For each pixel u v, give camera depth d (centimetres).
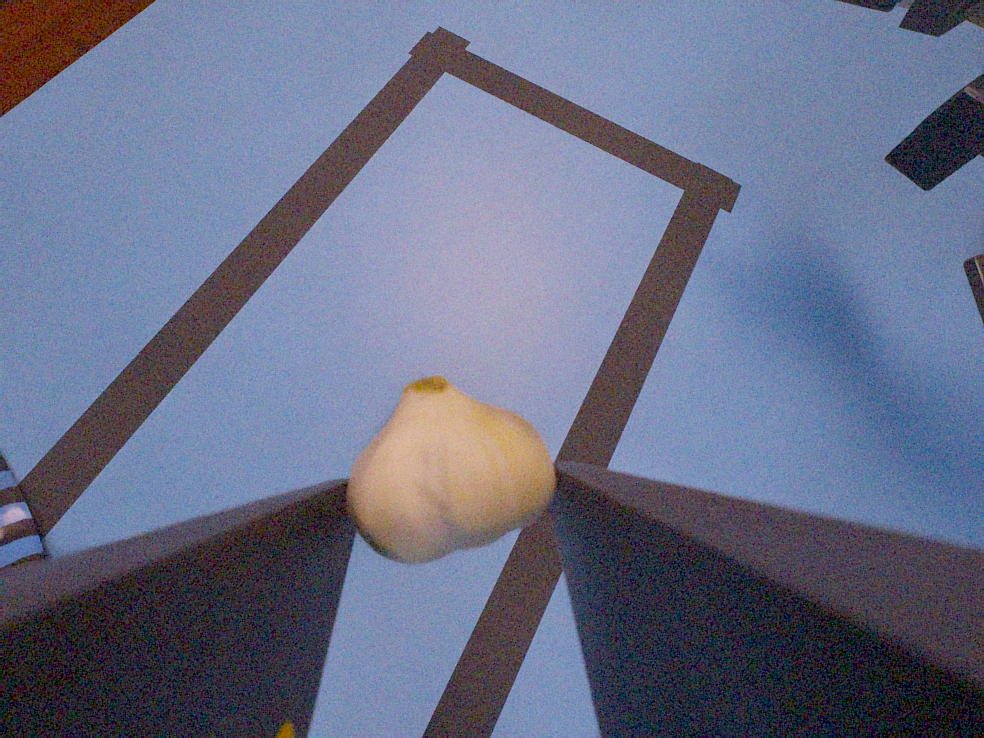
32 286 29.2
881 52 46.1
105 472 26.2
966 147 21.8
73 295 29.3
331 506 8.5
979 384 34.5
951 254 38.4
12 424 26.5
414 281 32.2
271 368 29.2
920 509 30.8
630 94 40.4
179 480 26.5
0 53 43.4
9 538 23.6
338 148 35.2
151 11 37.6
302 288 31.1
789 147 40.4
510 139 37.3
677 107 40.5
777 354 33.5
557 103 39.1
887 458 31.8
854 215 38.6
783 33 45.4
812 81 43.5
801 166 39.8
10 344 27.9
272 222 32.5
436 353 30.7
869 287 36.4
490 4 42.2
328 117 36.0
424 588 26.1
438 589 26.1
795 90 42.9
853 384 33.4
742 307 34.5
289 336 30.0
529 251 34.0
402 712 24.1
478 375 30.5
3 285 29.0
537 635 25.9
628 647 5.2
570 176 36.7
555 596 26.7
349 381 29.4
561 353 31.7
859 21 47.3
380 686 24.3
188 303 29.9
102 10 48.7
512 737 24.2
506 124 37.8
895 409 33.1
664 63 42.1
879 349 34.6
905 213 39.3
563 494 8.7
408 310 31.5
